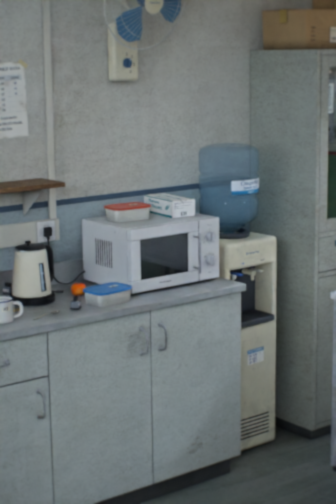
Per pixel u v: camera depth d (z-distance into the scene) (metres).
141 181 4.563
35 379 3.736
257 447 4.761
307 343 4.769
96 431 3.938
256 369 4.662
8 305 3.711
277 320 4.913
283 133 4.721
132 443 4.056
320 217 4.648
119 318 3.929
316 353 4.760
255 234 4.676
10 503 3.743
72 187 4.345
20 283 3.967
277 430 4.968
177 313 4.104
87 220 4.279
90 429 3.919
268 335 4.678
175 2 4.288
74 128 4.310
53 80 4.215
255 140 4.877
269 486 4.335
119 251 4.116
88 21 4.277
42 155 4.233
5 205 4.160
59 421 3.826
